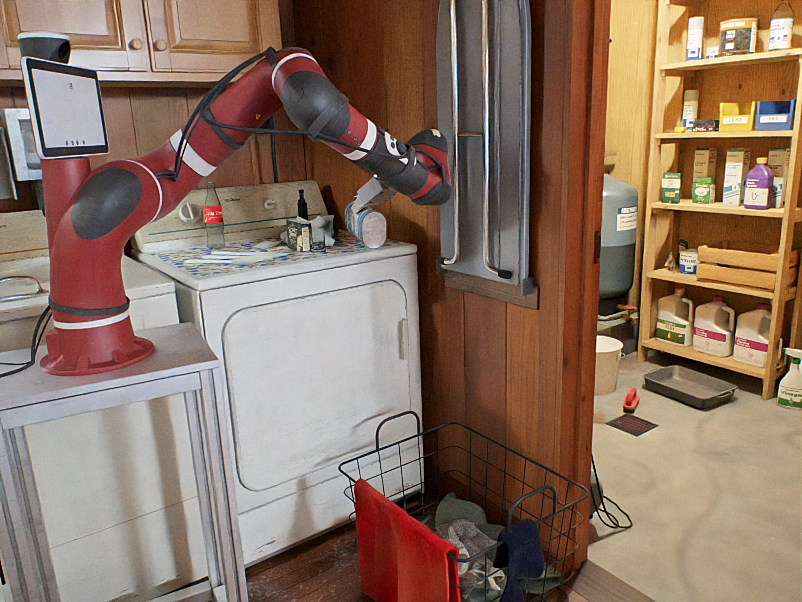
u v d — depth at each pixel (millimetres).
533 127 1625
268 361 1776
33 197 2104
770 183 2791
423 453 2324
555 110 1535
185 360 1252
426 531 1493
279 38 2181
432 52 1885
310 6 2393
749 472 2345
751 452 2484
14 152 1918
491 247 1748
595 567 1876
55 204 1169
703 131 3007
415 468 2201
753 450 2498
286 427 1851
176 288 1774
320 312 1845
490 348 1917
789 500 2165
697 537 1993
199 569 1824
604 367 3007
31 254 1871
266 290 1745
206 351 1300
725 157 3159
